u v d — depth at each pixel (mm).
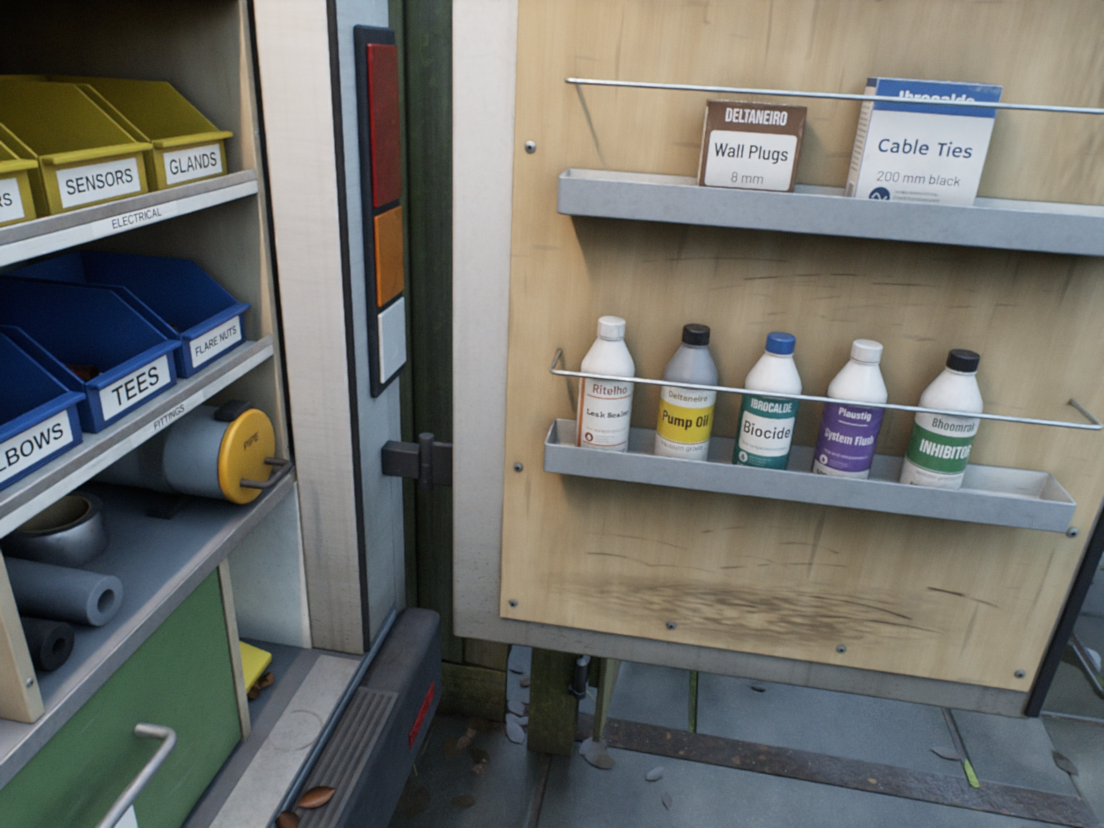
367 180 990
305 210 947
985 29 811
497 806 1625
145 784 761
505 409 1076
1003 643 1091
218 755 991
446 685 1810
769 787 1701
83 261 993
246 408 969
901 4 814
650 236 946
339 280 976
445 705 1835
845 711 1915
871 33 828
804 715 1897
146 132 915
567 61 884
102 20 884
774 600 1120
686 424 958
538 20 872
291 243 967
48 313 861
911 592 1081
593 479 1088
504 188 959
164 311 1003
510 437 1082
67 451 719
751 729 1848
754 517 1073
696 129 891
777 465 963
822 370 978
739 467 959
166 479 954
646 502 1089
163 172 806
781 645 1148
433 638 1319
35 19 897
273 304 997
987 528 1027
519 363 1037
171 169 817
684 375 939
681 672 2011
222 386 904
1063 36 804
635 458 975
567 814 1616
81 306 851
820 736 1839
